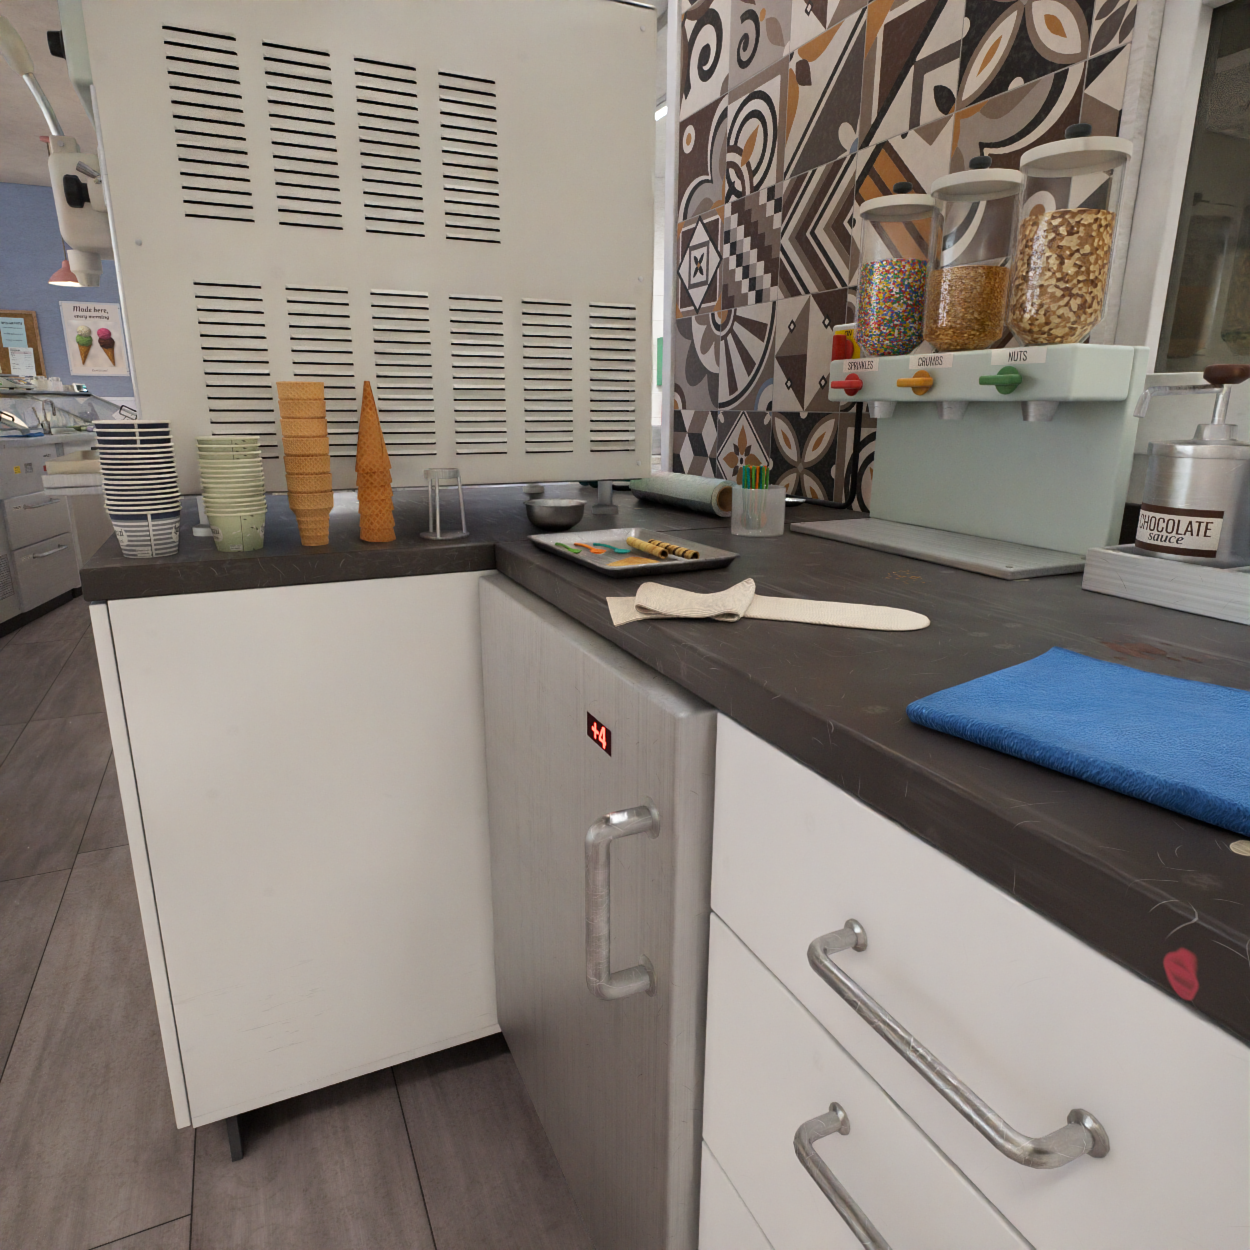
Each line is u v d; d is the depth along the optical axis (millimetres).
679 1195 775
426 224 1211
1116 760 421
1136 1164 358
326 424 1110
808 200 1570
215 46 1057
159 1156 1256
